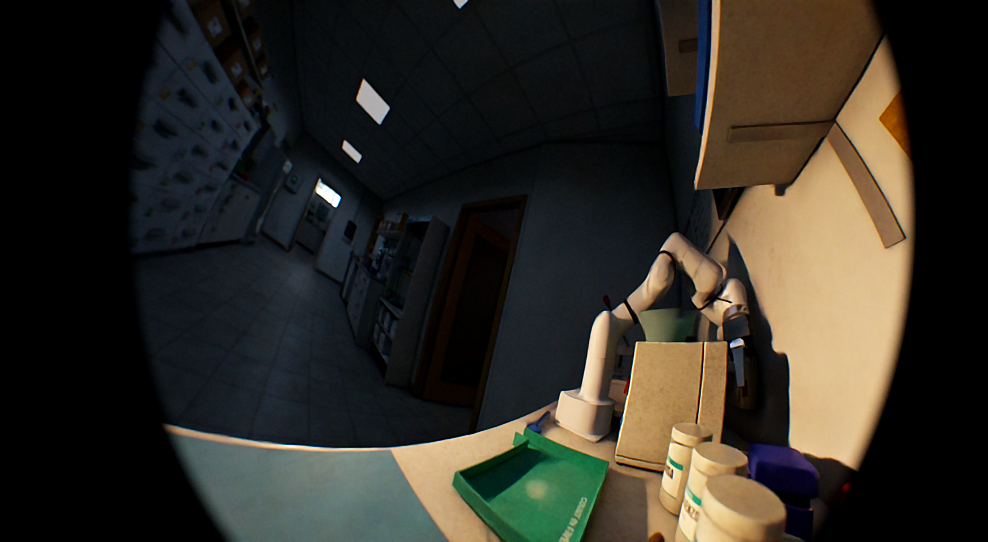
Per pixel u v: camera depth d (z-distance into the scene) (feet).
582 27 3.690
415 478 0.391
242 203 3.460
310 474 0.168
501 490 0.456
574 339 4.185
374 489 0.262
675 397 0.695
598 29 3.590
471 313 7.699
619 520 0.325
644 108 4.726
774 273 0.625
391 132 8.748
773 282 0.626
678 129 3.265
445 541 0.215
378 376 5.175
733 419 0.719
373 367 5.529
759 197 0.822
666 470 0.423
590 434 1.053
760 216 0.816
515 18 3.931
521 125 6.832
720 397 0.528
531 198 6.317
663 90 3.963
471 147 8.438
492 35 4.418
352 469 0.274
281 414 1.262
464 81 5.821
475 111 6.788
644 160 5.414
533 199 6.275
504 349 4.625
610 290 4.359
